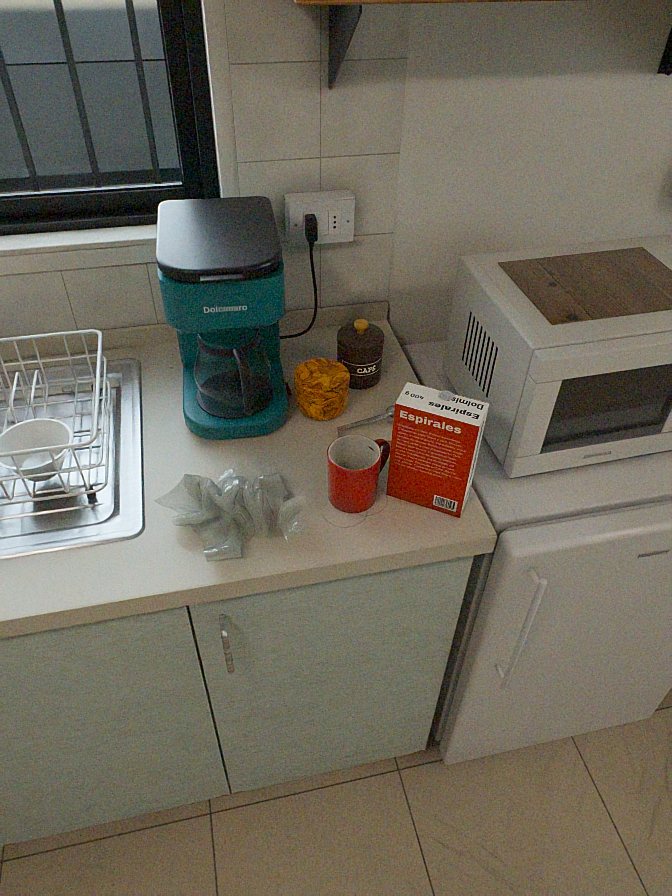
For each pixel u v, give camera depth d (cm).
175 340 134.8
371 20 105.4
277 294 97.5
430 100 116.3
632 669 145.6
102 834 151.2
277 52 105.4
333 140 116.4
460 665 140.1
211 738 128.3
